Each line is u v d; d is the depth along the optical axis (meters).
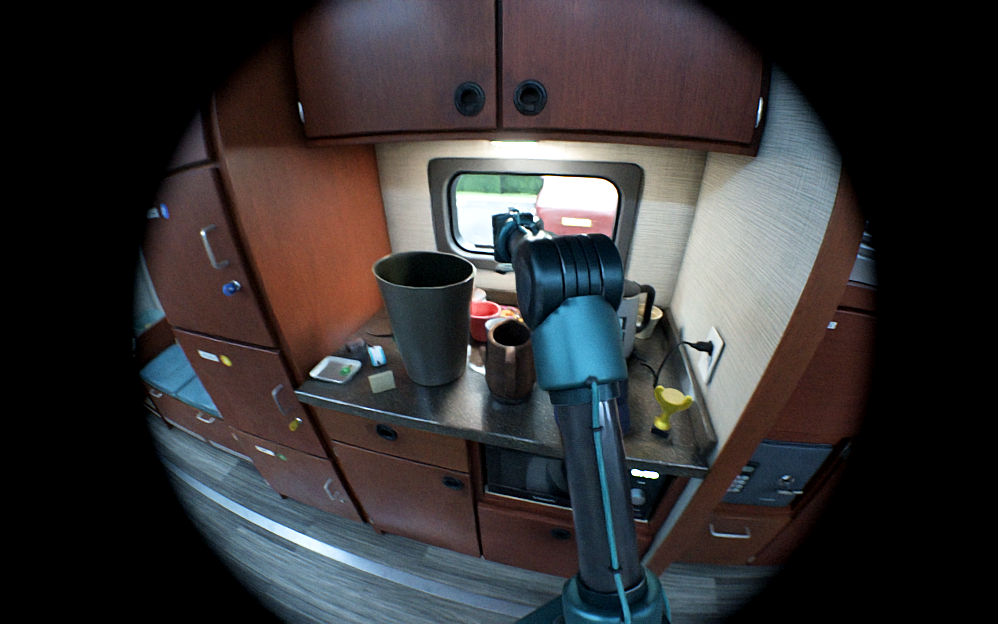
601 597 0.298
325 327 0.925
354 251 1.011
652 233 0.982
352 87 0.646
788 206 0.462
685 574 1.177
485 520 0.986
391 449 0.891
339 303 0.973
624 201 0.946
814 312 0.417
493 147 0.958
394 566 1.230
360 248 1.039
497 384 0.749
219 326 0.803
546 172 0.954
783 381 0.484
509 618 1.080
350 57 0.613
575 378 0.321
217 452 1.636
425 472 0.912
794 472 0.823
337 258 0.939
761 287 0.533
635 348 0.947
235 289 0.697
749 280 0.578
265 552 1.218
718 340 0.669
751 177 0.588
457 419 0.752
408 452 0.878
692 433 0.708
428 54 0.586
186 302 0.792
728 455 0.591
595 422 0.319
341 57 0.616
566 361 0.326
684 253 0.988
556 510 0.917
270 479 1.291
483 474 0.969
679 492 0.749
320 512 1.407
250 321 0.755
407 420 0.762
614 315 0.348
